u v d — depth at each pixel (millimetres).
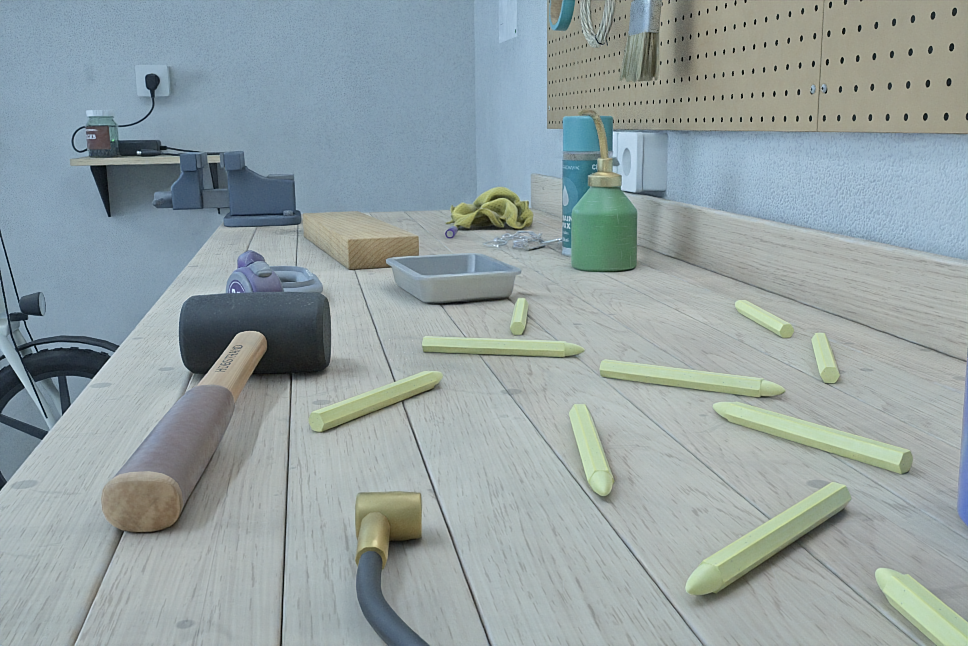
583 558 387
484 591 361
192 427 470
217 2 2648
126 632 334
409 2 2740
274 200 1725
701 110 1175
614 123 1506
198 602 355
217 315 656
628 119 1440
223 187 2748
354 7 2715
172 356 738
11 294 2702
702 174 1241
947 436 528
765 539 378
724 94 1109
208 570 380
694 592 347
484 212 1567
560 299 955
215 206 1723
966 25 700
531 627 334
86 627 338
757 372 669
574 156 1231
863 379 647
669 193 1357
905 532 407
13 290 2700
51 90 2616
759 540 375
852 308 829
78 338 2430
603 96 1553
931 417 562
